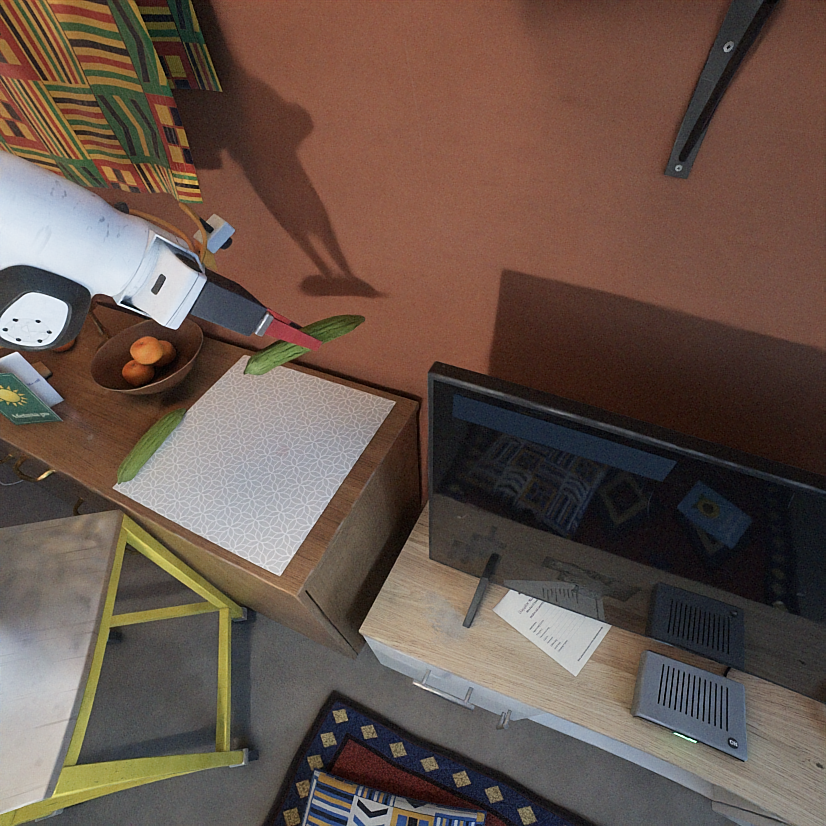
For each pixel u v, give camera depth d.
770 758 0.701
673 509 0.479
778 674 0.690
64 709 0.546
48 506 1.593
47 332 0.378
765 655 0.656
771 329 0.500
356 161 0.561
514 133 0.461
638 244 0.498
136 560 1.455
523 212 0.528
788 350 0.509
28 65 0.542
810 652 0.593
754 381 0.561
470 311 0.680
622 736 0.727
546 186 0.492
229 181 0.665
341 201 0.618
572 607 0.809
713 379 0.587
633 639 0.839
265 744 1.106
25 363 0.793
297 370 0.935
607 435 0.437
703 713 0.717
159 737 1.112
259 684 1.207
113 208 0.376
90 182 0.670
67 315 0.375
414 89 0.464
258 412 0.856
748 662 0.700
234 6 0.468
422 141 0.508
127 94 0.516
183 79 0.540
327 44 0.461
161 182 0.623
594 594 0.728
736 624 0.617
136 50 0.467
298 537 0.684
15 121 0.632
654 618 0.711
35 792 0.493
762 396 0.571
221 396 0.886
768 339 0.511
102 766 0.578
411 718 1.153
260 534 0.686
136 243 0.382
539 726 1.133
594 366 0.660
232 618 1.251
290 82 0.509
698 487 0.436
